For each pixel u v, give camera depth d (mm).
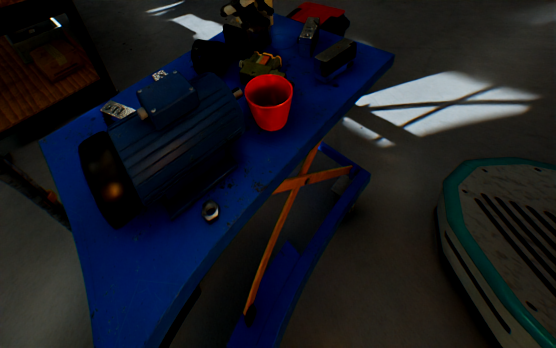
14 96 1843
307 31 878
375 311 1061
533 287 910
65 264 1280
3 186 1617
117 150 501
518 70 1770
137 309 488
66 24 3056
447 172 1349
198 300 1112
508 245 956
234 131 583
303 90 783
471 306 1020
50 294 1230
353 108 1658
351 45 789
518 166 1106
